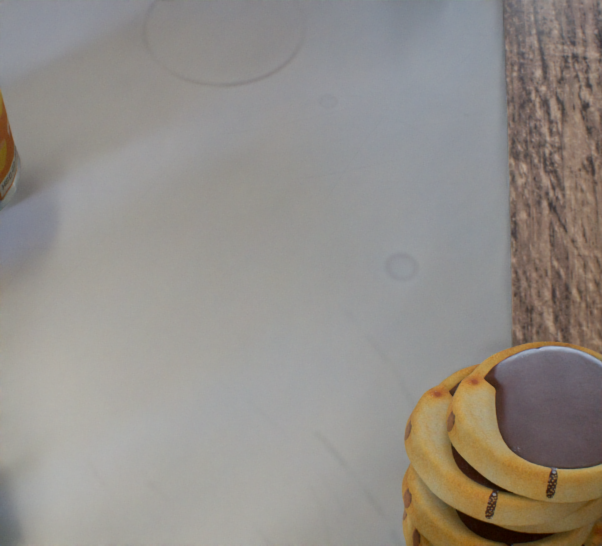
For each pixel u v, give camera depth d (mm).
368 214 444
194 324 419
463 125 468
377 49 489
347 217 444
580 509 328
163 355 412
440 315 421
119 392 404
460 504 323
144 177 453
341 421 399
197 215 444
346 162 457
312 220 443
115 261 432
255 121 468
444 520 336
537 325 415
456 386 350
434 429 335
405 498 348
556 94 473
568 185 449
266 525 379
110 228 440
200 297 425
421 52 489
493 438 321
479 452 321
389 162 458
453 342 415
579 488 312
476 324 419
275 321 419
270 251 435
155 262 432
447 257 434
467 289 427
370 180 453
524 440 322
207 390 405
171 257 434
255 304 423
